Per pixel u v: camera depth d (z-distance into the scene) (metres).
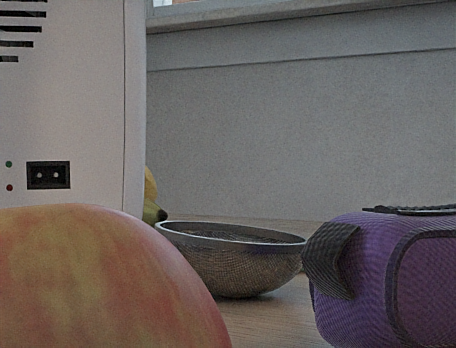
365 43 1.438
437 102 1.388
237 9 1.461
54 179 0.480
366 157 1.474
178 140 1.720
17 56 0.483
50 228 0.157
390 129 1.442
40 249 0.153
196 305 0.163
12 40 0.453
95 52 0.464
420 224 0.316
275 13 1.425
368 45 1.435
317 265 0.316
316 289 0.336
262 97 1.589
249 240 0.503
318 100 1.519
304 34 1.506
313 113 1.528
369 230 0.313
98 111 0.468
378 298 0.309
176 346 0.153
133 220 0.168
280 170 1.582
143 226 0.169
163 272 0.160
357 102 1.473
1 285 0.149
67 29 0.459
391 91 1.434
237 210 1.651
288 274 0.445
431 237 0.313
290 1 1.398
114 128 0.472
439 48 1.363
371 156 1.468
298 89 1.541
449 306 0.312
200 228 0.500
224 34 1.609
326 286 0.320
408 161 1.429
